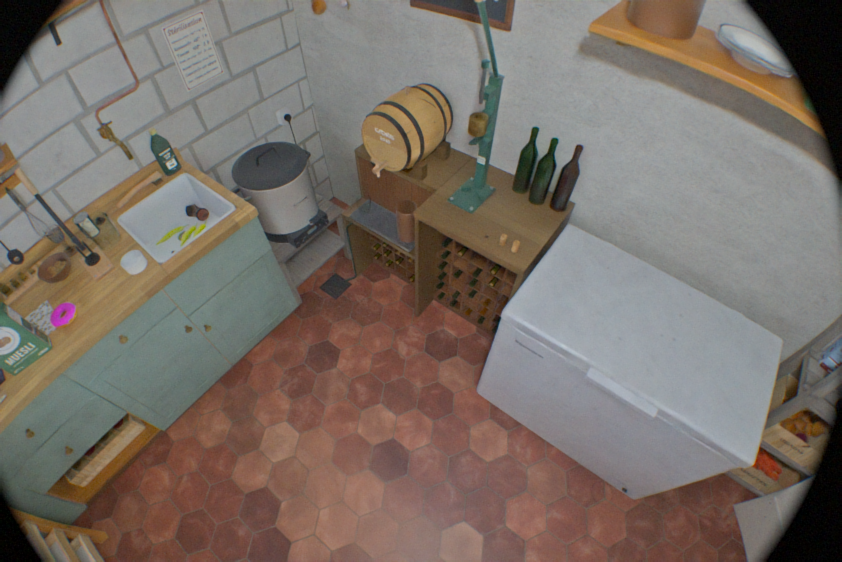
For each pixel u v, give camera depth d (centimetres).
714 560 152.6
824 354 118.8
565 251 149.1
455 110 171.1
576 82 129.1
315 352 221.7
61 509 151.0
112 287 139.5
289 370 215.8
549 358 136.6
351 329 229.5
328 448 191.4
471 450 189.3
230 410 203.4
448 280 217.2
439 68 161.0
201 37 159.8
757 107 96.5
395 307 237.4
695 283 149.7
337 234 273.4
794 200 104.5
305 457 189.1
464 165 178.6
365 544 166.8
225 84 182.3
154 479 182.8
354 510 175.0
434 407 201.8
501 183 170.8
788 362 136.0
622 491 169.6
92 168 152.4
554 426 169.8
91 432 149.1
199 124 182.7
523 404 174.9
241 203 162.7
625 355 123.7
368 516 173.5
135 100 152.6
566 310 134.1
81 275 143.5
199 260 154.5
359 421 198.8
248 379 213.6
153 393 170.0
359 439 193.6
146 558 161.7
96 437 152.5
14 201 127.7
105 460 172.6
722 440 106.2
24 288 139.5
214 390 209.9
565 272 143.4
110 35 130.4
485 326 221.3
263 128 214.0
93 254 145.4
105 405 149.3
